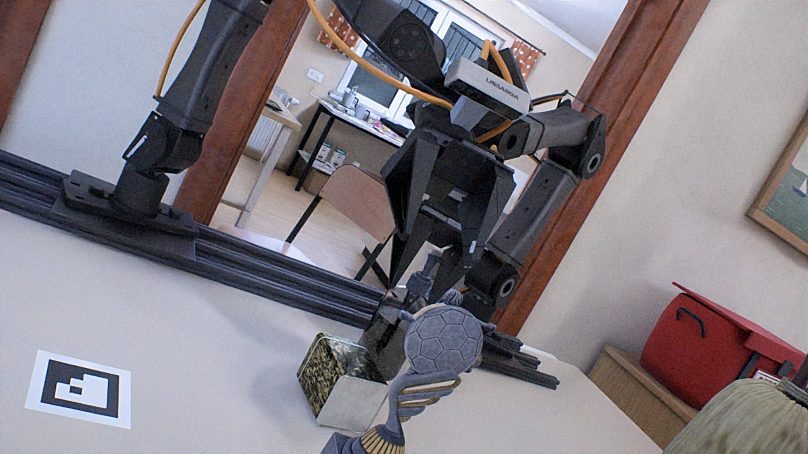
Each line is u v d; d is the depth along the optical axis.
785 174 1.859
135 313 0.670
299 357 0.770
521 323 1.721
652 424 1.626
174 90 0.790
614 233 1.733
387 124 0.667
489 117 0.668
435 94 0.654
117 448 0.470
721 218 1.855
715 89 1.669
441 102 0.654
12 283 0.600
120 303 0.673
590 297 1.791
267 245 2.159
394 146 6.251
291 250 2.276
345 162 6.228
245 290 0.872
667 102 1.630
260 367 0.699
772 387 0.443
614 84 1.634
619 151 1.619
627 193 1.696
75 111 1.178
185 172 1.291
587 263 1.740
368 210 2.218
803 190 1.914
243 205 2.802
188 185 1.289
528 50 6.304
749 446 0.410
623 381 1.758
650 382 1.669
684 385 1.628
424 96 0.648
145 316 0.675
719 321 1.607
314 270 1.052
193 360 0.643
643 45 1.589
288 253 2.215
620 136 1.602
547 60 6.545
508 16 6.224
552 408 1.051
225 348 0.699
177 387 0.585
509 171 0.637
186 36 1.196
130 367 0.576
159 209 0.866
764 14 1.633
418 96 0.648
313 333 0.858
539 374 1.124
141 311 0.680
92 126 1.198
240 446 0.550
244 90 1.256
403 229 0.587
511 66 0.654
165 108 0.796
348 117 5.451
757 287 2.033
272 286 0.886
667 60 1.565
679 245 1.836
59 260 0.690
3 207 0.727
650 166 1.689
